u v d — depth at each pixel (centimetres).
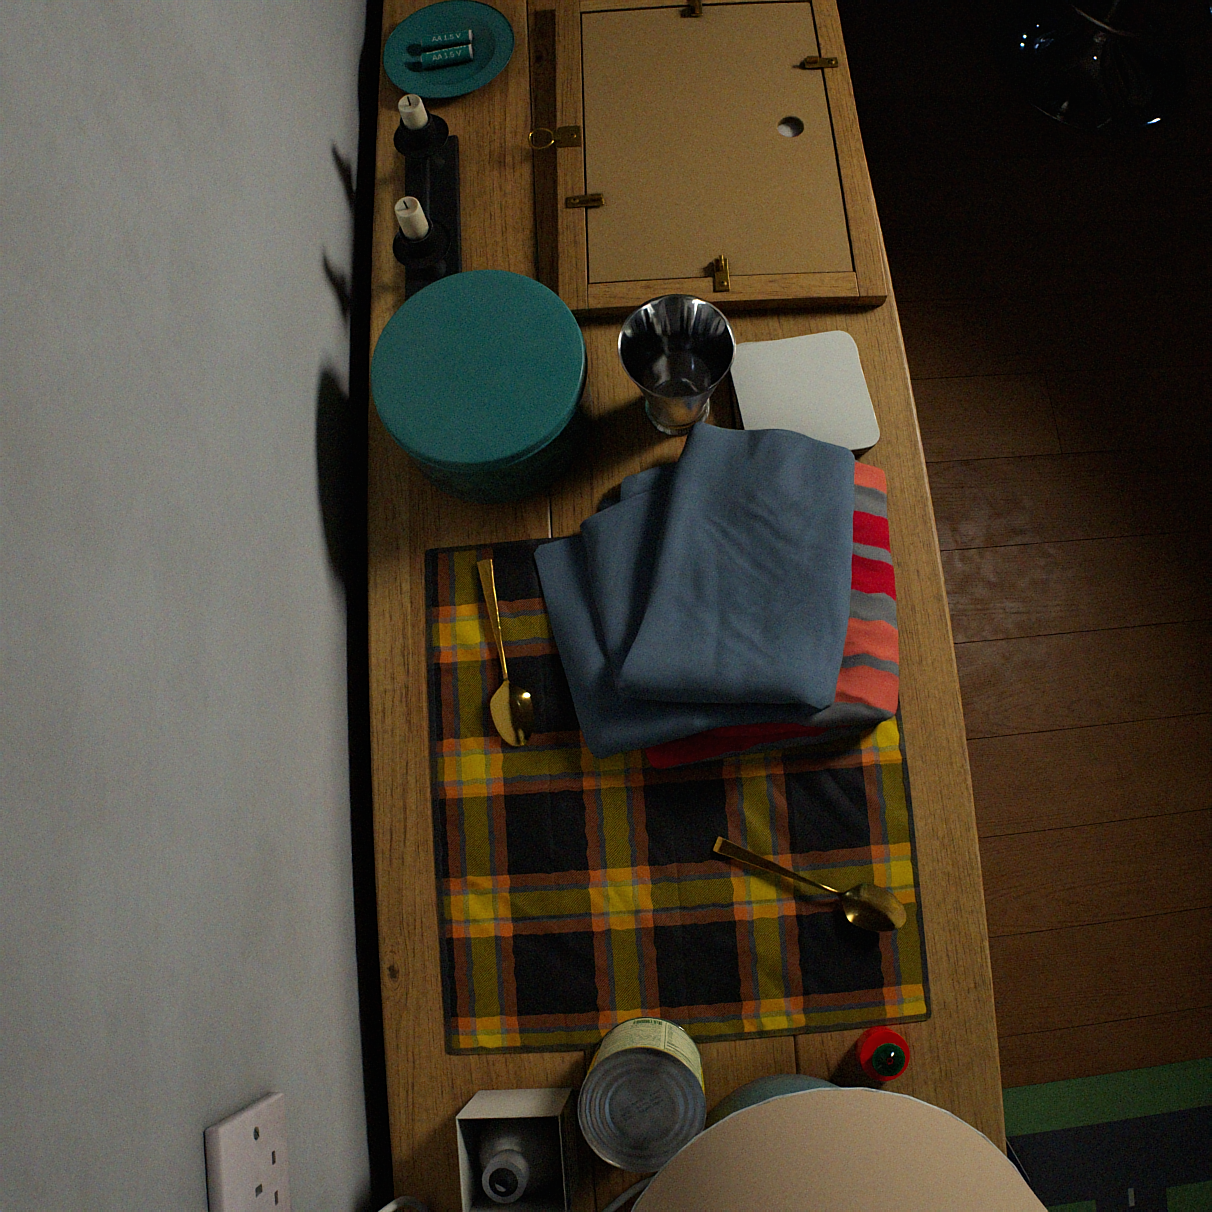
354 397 82.7
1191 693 147.3
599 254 79.5
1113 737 146.6
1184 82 174.0
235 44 58.3
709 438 73.1
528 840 70.2
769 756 70.6
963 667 150.8
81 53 40.1
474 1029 67.3
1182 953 138.1
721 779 70.4
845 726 69.6
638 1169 55.5
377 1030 72.8
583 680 71.3
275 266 65.0
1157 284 164.4
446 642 74.0
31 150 36.4
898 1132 37.8
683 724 68.0
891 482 74.9
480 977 68.1
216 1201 43.1
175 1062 42.6
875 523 72.1
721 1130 42.5
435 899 69.7
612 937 68.3
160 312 48.0
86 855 37.9
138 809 42.6
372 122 92.7
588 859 69.7
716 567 70.9
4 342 34.7
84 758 38.6
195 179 52.4
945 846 68.4
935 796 69.3
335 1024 64.1
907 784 69.5
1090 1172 130.8
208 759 50.3
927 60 178.5
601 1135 56.0
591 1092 56.7
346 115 83.6
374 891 76.5
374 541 76.3
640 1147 55.8
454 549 75.7
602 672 71.2
